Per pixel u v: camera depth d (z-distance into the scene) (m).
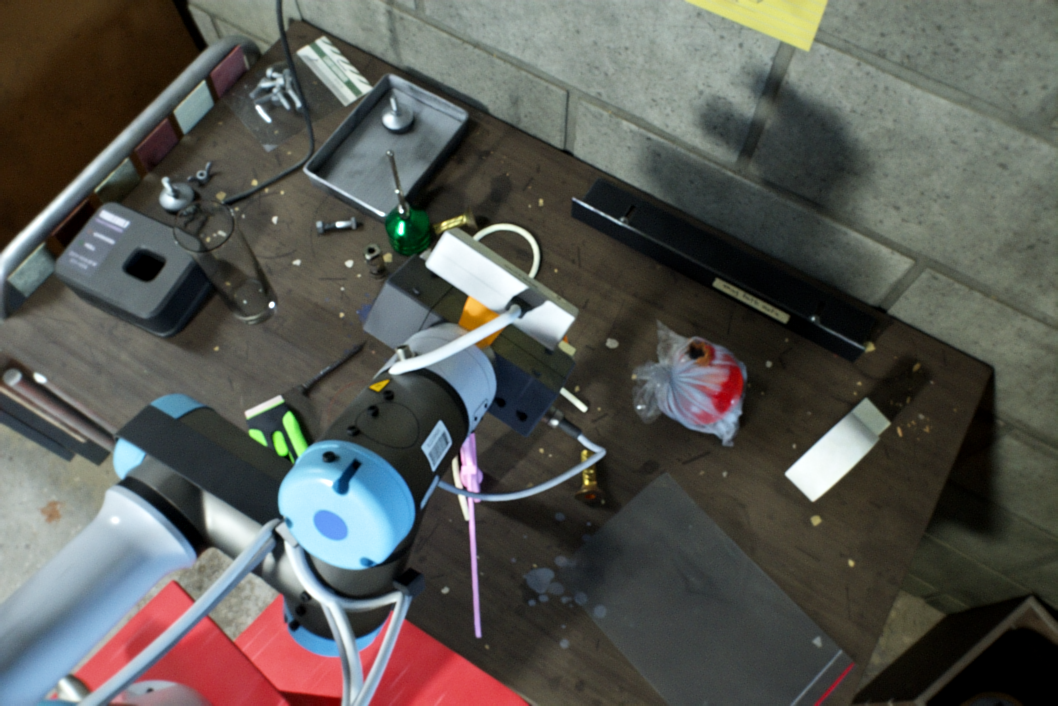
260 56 1.091
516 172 1.009
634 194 0.997
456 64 1.004
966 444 1.068
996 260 0.787
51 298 0.938
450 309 0.517
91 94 1.178
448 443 0.438
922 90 0.684
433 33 0.979
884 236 0.850
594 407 0.889
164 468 0.467
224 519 0.465
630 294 0.944
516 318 0.485
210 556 1.613
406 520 0.401
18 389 1.117
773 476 0.860
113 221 0.909
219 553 1.615
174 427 0.482
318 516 0.394
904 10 0.634
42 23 1.065
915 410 0.889
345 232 0.975
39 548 1.617
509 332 0.530
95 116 1.201
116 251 0.894
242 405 0.888
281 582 0.460
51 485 1.667
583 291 0.945
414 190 0.982
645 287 0.947
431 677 1.516
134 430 0.478
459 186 1.001
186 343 0.917
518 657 0.789
